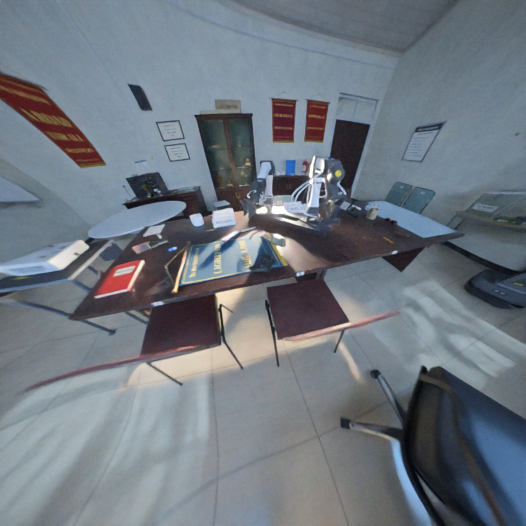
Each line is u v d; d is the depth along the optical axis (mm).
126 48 1418
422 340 1031
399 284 1528
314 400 799
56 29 1345
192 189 2438
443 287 1456
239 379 905
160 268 751
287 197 1711
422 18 1690
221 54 1561
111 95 1564
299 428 688
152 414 717
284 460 584
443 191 1991
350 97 2244
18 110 1537
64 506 546
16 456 640
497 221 1330
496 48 1452
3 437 686
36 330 1112
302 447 620
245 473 554
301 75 1864
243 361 997
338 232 1025
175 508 510
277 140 2541
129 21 1358
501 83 1423
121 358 964
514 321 1085
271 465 572
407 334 1086
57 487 572
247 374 930
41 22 1330
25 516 551
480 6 1535
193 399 800
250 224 1154
